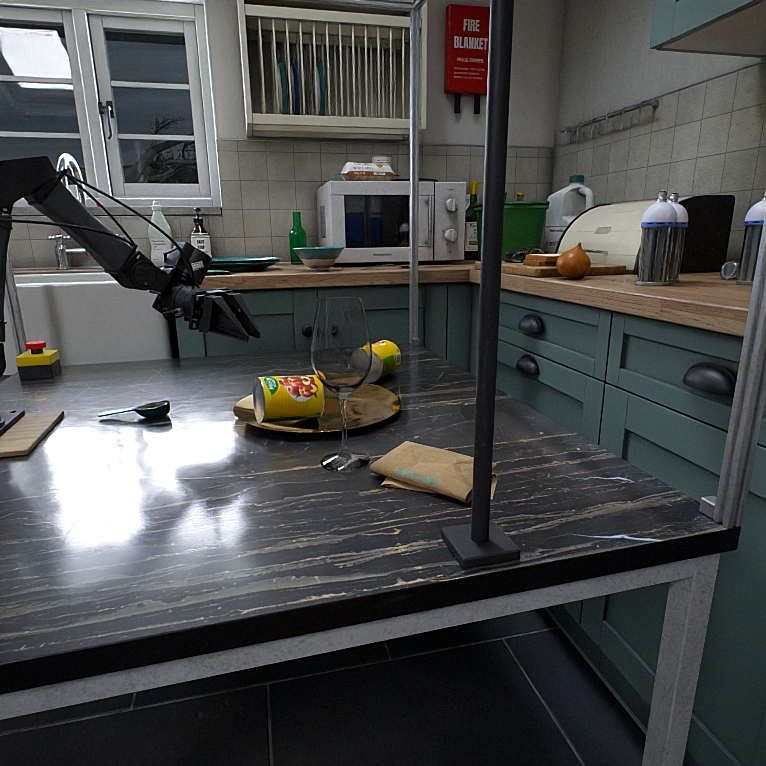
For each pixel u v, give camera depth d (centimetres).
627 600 106.7
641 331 96.0
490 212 45.2
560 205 183.6
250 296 152.8
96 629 44.1
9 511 63.4
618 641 109.2
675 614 62.9
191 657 46.0
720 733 86.5
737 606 81.5
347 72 186.2
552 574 52.9
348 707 120.3
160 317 148.0
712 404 82.2
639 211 139.6
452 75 202.9
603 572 54.6
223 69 188.7
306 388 88.9
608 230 145.1
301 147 200.2
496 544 53.2
